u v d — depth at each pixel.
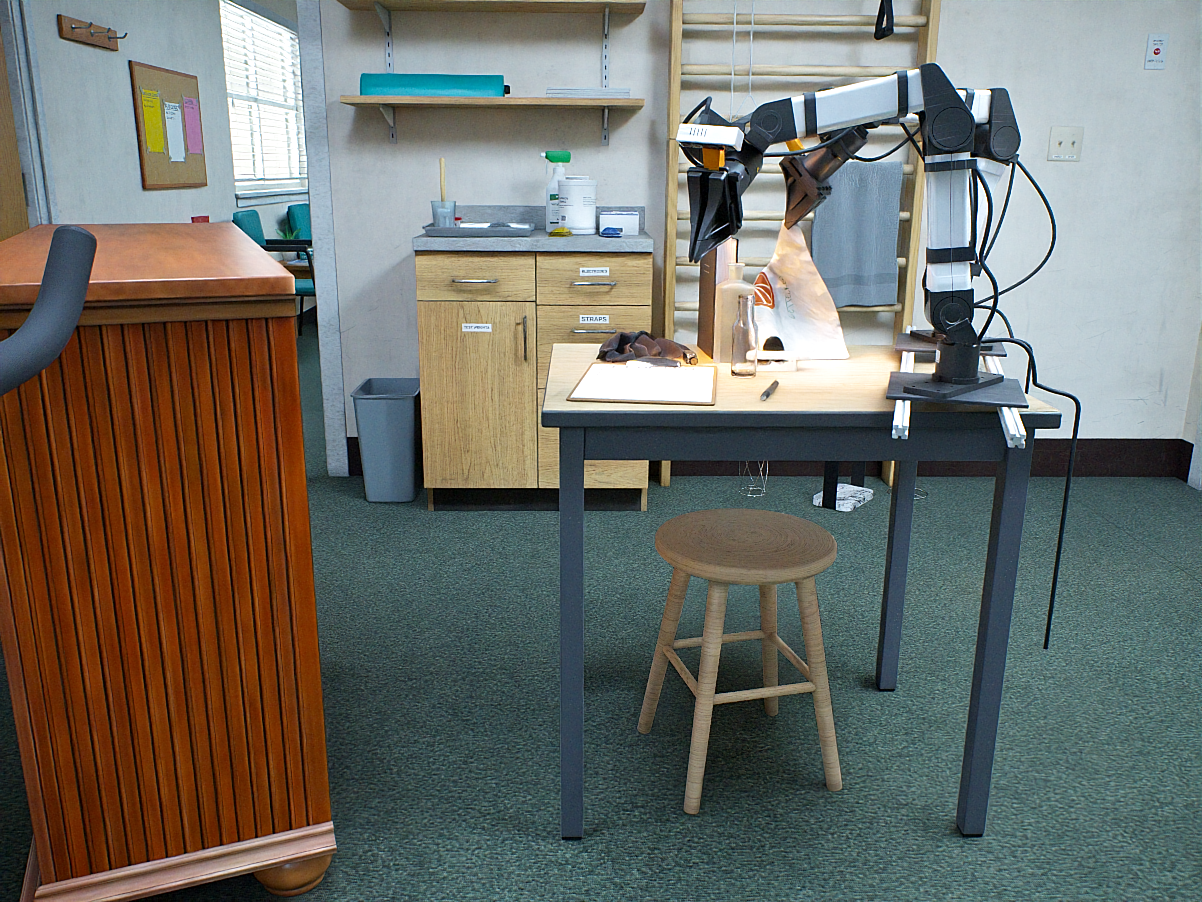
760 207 3.560
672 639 1.993
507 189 3.526
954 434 1.568
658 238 3.582
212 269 1.412
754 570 1.711
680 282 3.625
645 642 2.473
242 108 6.155
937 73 1.411
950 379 1.536
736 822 1.793
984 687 1.676
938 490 3.672
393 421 3.394
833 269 3.488
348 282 3.600
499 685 2.261
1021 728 2.104
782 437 1.564
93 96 4.181
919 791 1.887
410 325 3.646
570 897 1.605
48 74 3.828
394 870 1.663
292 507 1.458
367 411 3.381
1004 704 2.198
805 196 1.854
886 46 3.426
